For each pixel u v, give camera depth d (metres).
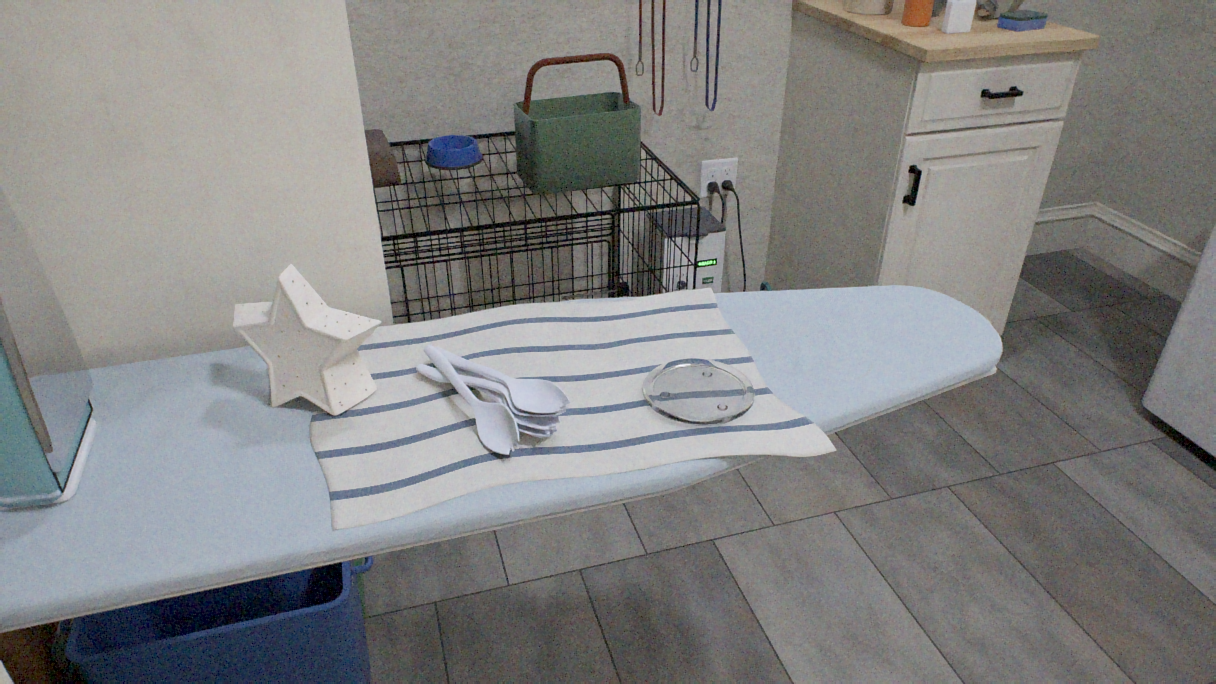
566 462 0.685
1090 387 2.358
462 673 1.564
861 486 2.005
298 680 1.254
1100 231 3.035
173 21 0.719
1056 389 2.349
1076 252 3.087
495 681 1.550
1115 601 1.716
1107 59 2.748
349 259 0.877
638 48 2.274
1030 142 2.066
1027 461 2.086
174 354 0.866
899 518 1.915
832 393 0.770
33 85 0.709
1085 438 2.165
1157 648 1.619
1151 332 2.611
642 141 2.415
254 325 0.711
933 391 0.801
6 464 0.611
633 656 1.598
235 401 0.755
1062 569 1.788
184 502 0.644
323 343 0.703
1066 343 2.554
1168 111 2.732
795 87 2.405
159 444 0.703
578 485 0.663
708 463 0.692
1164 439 2.163
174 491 0.654
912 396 0.786
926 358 0.820
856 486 2.005
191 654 1.163
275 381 0.734
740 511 1.931
